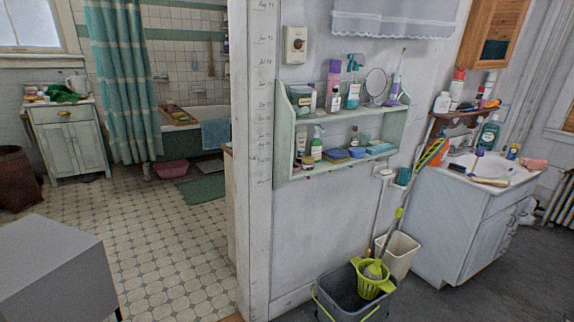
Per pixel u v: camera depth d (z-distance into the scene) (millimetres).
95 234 2275
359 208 1761
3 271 1213
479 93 1885
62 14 2710
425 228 1926
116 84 2493
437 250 1887
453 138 2020
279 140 1169
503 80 2094
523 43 2627
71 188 2872
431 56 1583
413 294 1896
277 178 1245
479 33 1595
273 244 1467
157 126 2743
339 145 1455
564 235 2573
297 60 1106
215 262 2064
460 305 1839
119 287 1834
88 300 1415
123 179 3085
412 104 1528
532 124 2761
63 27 2746
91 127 2819
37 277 1192
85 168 2929
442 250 1858
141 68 2412
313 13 1102
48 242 1378
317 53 1179
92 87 3043
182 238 2279
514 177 1695
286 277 1627
